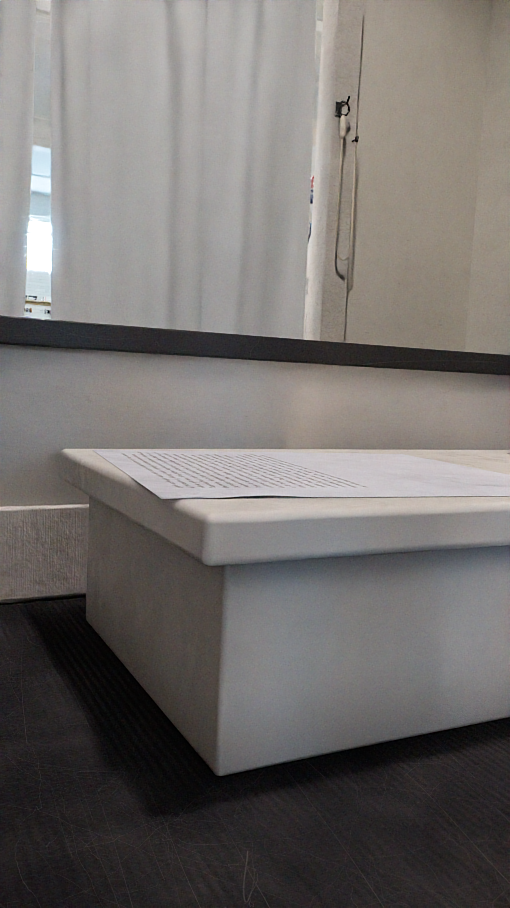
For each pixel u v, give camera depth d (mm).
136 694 469
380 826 341
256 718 380
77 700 457
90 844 319
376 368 801
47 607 634
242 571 368
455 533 400
